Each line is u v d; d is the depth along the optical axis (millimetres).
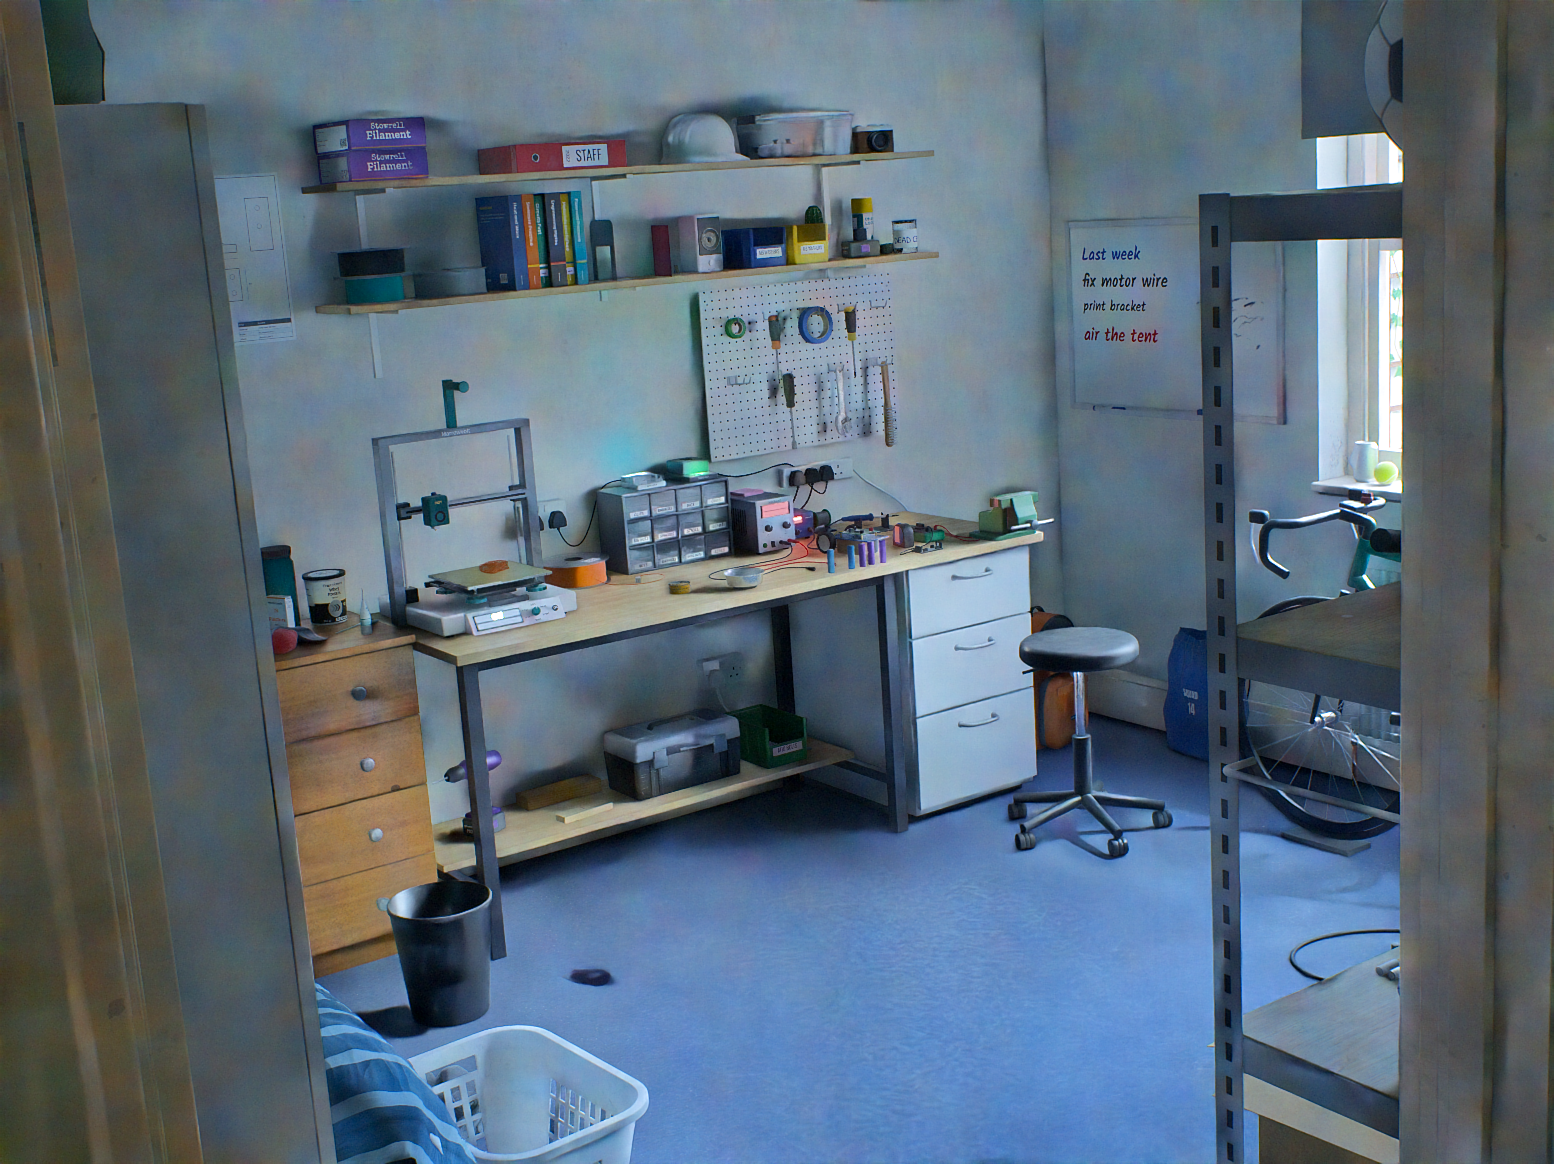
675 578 5204
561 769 5445
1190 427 5911
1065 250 6204
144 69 4512
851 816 5580
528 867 5332
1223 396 1804
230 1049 1941
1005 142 6102
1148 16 5761
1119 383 6115
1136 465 6132
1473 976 1328
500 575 4756
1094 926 4647
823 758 5532
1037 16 6109
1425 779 1347
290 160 4747
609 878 5202
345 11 4778
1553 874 1275
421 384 5034
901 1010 4248
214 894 1909
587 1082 3527
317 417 4878
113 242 1767
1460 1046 1348
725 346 5529
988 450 6236
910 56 5833
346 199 4845
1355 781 4999
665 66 5336
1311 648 1781
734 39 5456
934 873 5075
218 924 1916
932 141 5927
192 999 1910
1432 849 1352
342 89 4801
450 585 4812
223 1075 1941
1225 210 1763
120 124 1756
